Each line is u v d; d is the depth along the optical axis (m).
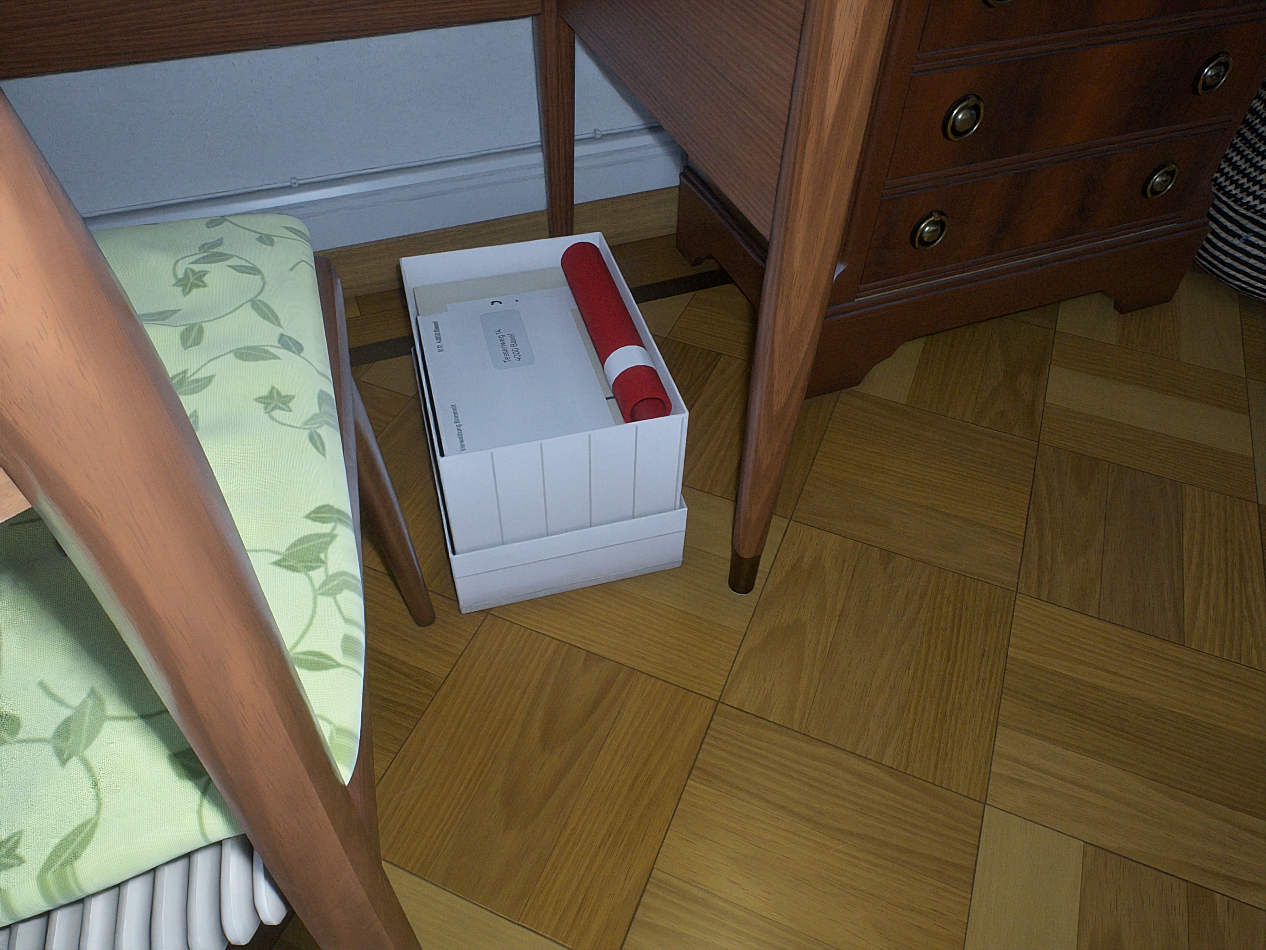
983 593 0.953
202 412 0.414
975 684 0.876
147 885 0.317
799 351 0.692
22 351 0.138
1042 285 1.188
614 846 0.758
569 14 0.978
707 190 1.258
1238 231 1.280
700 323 1.269
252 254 0.513
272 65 1.059
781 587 0.951
